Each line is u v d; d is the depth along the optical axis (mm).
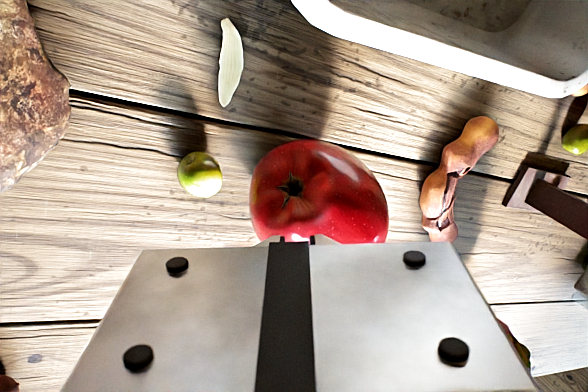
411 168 349
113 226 264
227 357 98
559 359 683
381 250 134
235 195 291
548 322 600
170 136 253
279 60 261
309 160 237
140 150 250
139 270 129
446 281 120
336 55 275
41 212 242
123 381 93
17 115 191
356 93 295
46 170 233
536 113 384
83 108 227
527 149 402
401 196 359
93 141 236
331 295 116
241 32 244
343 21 200
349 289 118
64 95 204
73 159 236
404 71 303
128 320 110
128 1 214
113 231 266
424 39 224
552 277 542
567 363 706
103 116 233
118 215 262
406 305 111
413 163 348
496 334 101
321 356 97
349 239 240
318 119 291
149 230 276
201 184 250
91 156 240
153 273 127
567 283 568
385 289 117
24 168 202
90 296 279
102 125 235
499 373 91
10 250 245
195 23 231
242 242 311
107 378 93
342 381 91
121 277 283
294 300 113
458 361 94
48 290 265
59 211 246
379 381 90
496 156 388
